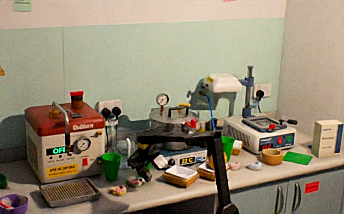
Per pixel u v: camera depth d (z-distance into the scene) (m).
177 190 2.126
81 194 2.017
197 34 2.632
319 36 2.646
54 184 2.083
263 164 2.410
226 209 1.784
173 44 2.584
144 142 2.012
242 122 2.639
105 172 2.177
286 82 2.914
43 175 2.103
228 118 2.711
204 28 2.641
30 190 2.080
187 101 2.717
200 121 2.792
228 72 2.787
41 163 2.089
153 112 2.404
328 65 2.612
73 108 2.253
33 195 2.040
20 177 2.192
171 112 2.387
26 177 2.194
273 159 2.390
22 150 2.355
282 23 2.865
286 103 2.934
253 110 2.942
